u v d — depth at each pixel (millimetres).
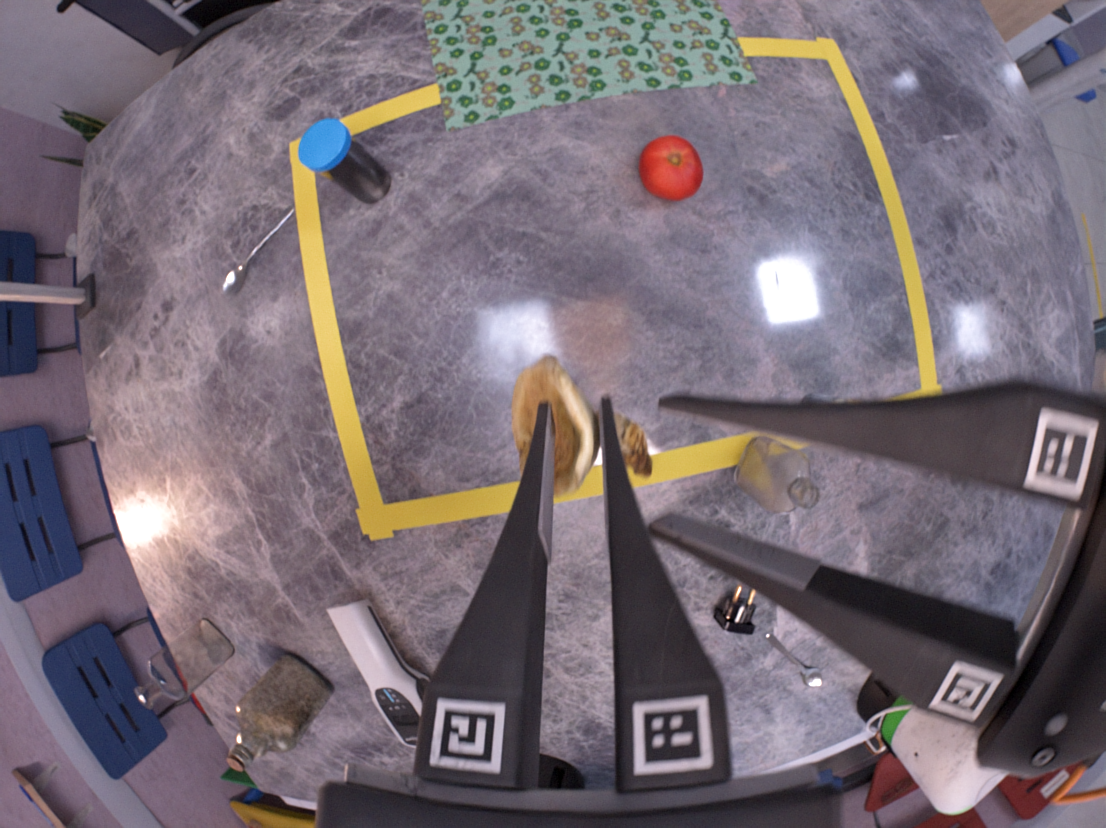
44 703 484
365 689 504
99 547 886
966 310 405
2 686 378
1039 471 57
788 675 475
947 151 377
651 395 440
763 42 378
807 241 411
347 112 414
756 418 115
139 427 477
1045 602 58
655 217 418
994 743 57
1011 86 338
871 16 354
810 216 407
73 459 850
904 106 374
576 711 492
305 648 502
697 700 80
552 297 433
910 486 437
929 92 365
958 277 401
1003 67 334
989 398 66
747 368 432
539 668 106
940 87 361
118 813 518
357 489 467
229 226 436
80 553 805
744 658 473
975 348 410
